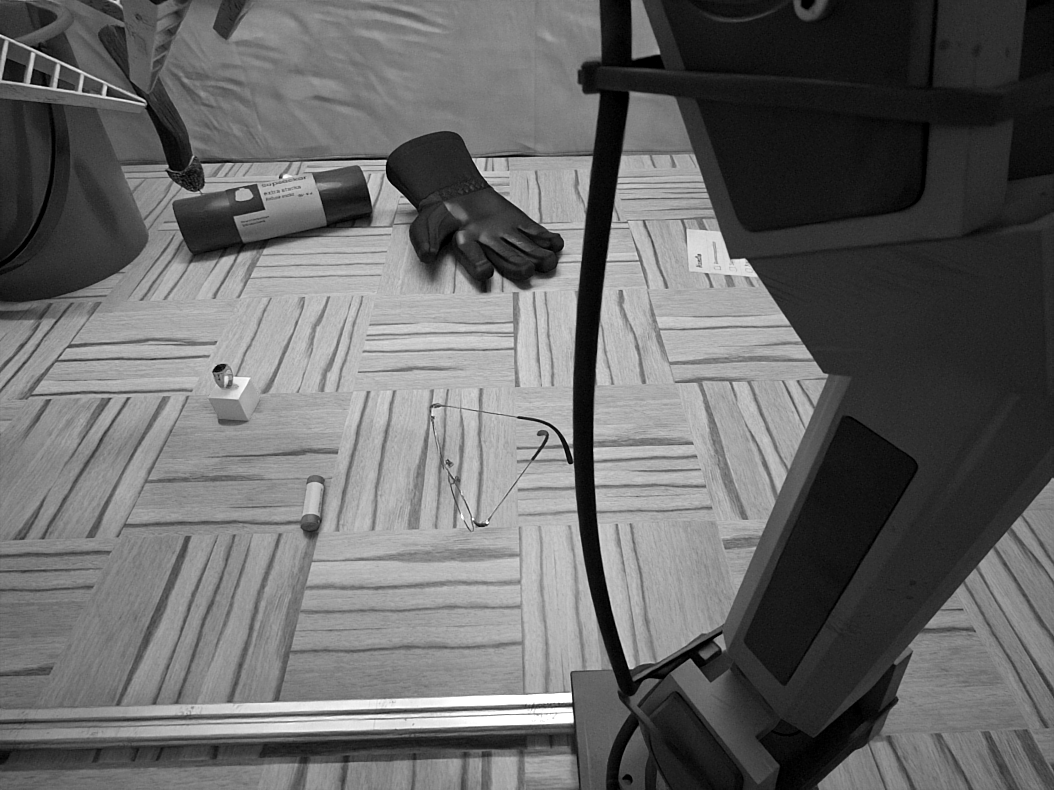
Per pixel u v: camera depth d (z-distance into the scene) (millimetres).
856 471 131
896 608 144
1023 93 72
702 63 103
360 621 445
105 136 732
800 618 168
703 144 112
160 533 498
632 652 428
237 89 919
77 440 570
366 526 502
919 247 88
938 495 117
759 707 209
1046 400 98
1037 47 120
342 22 865
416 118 959
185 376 632
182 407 600
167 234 836
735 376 627
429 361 646
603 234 137
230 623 444
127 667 422
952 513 119
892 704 237
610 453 556
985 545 139
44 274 711
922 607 143
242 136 971
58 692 410
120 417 591
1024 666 418
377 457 554
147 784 371
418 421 585
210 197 765
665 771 257
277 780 373
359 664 423
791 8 86
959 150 77
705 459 550
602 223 135
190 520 507
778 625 178
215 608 452
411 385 621
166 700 406
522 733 385
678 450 558
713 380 623
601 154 126
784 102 90
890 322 104
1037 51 120
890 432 120
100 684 414
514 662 423
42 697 408
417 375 631
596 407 597
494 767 378
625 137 990
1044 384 92
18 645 433
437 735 384
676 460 550
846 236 95
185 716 381
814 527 149
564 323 691
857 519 136
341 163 991
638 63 125
